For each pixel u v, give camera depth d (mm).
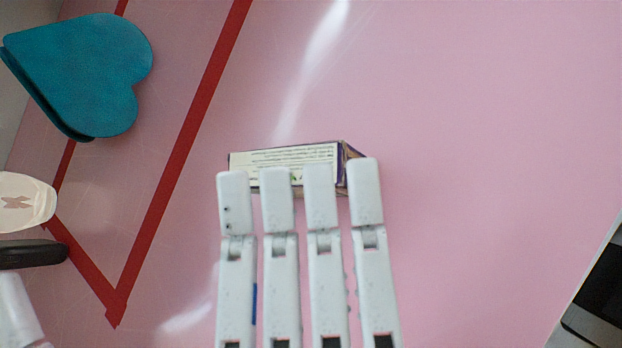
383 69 228
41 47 302
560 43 176
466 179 191
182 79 344
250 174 184
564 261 163
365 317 110
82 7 497
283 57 276
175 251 312
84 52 324
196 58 337
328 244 123
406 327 196
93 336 361
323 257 119
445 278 189
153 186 344
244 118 290
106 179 393
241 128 290
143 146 363
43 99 342
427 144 205
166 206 328
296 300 115
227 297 118
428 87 210
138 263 338
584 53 170
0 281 103
